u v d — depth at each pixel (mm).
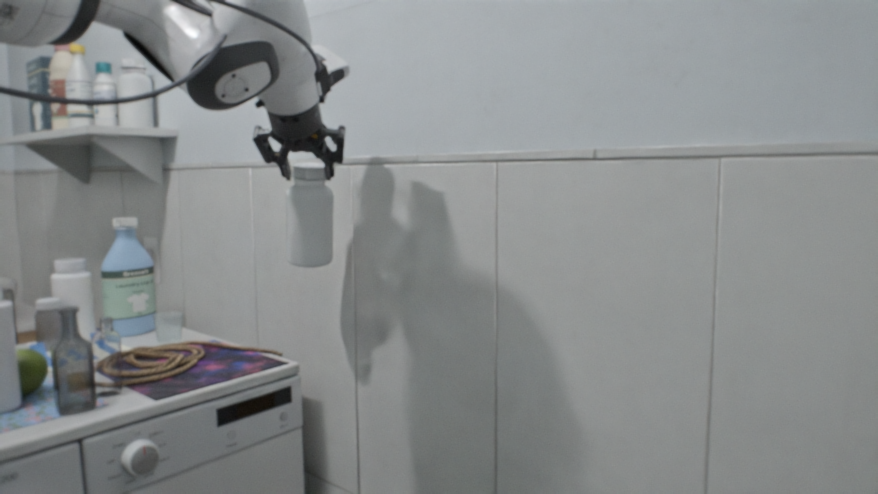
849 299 632
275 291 1268
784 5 651
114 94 1488
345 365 1148
